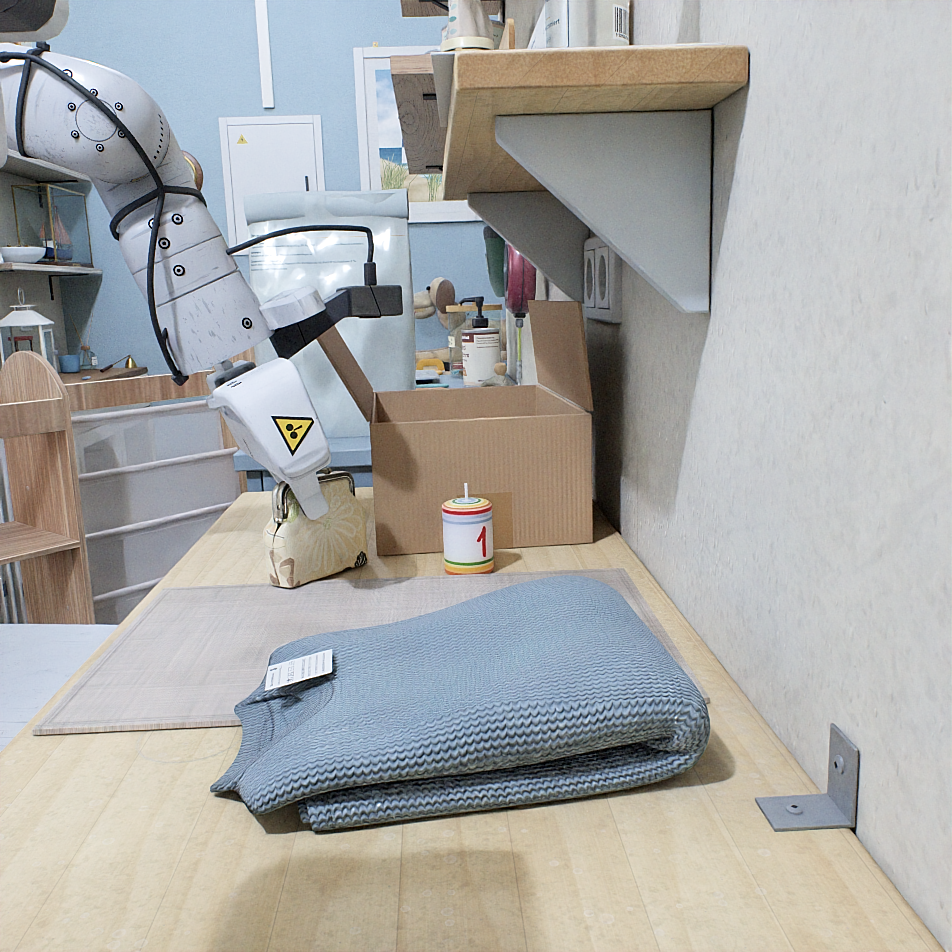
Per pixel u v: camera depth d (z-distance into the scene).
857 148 0.356
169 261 0.632
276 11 3.333
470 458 0.790
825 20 0.380
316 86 3.388
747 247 0.484
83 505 2.061
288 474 0.618
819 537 0.408
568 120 0.526
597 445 0.962
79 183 3.415
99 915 0.343
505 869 0.362
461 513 0.719
